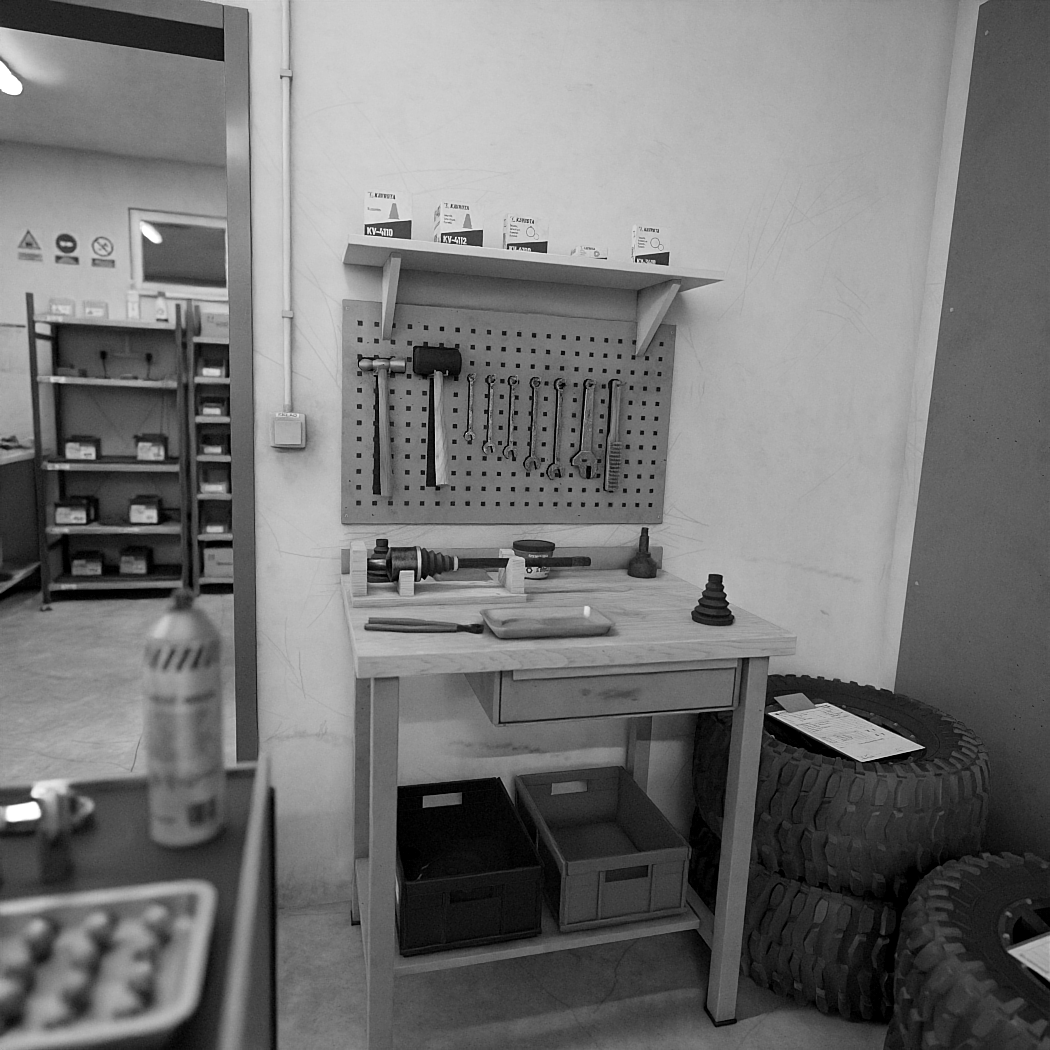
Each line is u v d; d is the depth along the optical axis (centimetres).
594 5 181.6
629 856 166.5
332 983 173.0
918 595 217.4
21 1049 45.8
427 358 177.4
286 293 171.8
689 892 182.1
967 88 204.7
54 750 277.1
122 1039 48.4
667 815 224.5
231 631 423.4
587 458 196.2
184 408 505.4
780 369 210.7
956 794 162.0
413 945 156.6
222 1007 53.4
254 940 61.0
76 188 469.0
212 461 515.3
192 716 70.1
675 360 201.9
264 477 178.8
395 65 172.1
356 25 168.6
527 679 142.6
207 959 57.8
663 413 201.8
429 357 177.6
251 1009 57.6
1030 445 183.7
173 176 481.9
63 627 417.5
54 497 493.2
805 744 197.7
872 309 215.4
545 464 195.3
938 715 194.8
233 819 76.9
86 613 444.9
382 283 177.8
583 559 174.4
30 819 72.2
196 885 61.6
